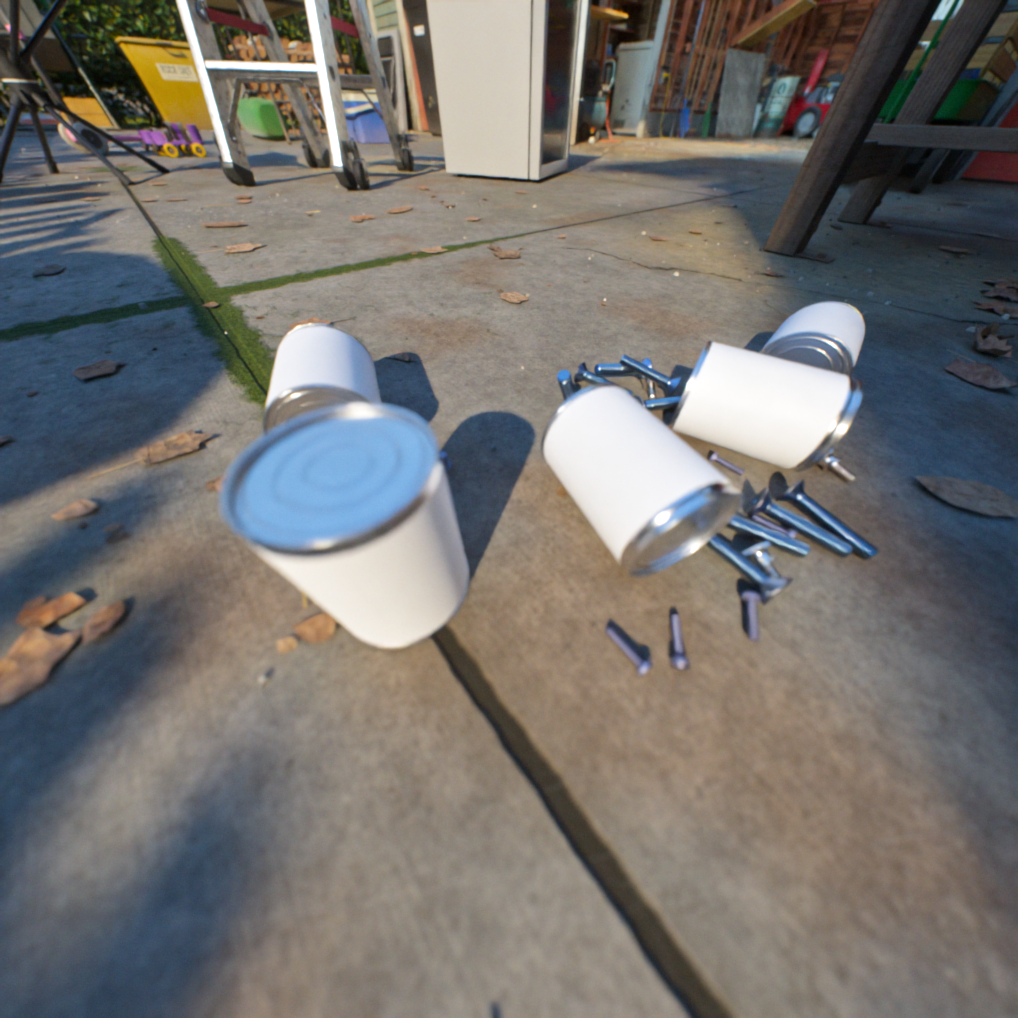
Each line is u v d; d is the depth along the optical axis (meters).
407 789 0.150
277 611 0.201
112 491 0.260
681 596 0.213
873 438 0.324
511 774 0.154
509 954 0.121
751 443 0.267
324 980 0.116
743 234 0.892
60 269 0.584
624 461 0.190
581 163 2.096
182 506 0.251
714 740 0.164
